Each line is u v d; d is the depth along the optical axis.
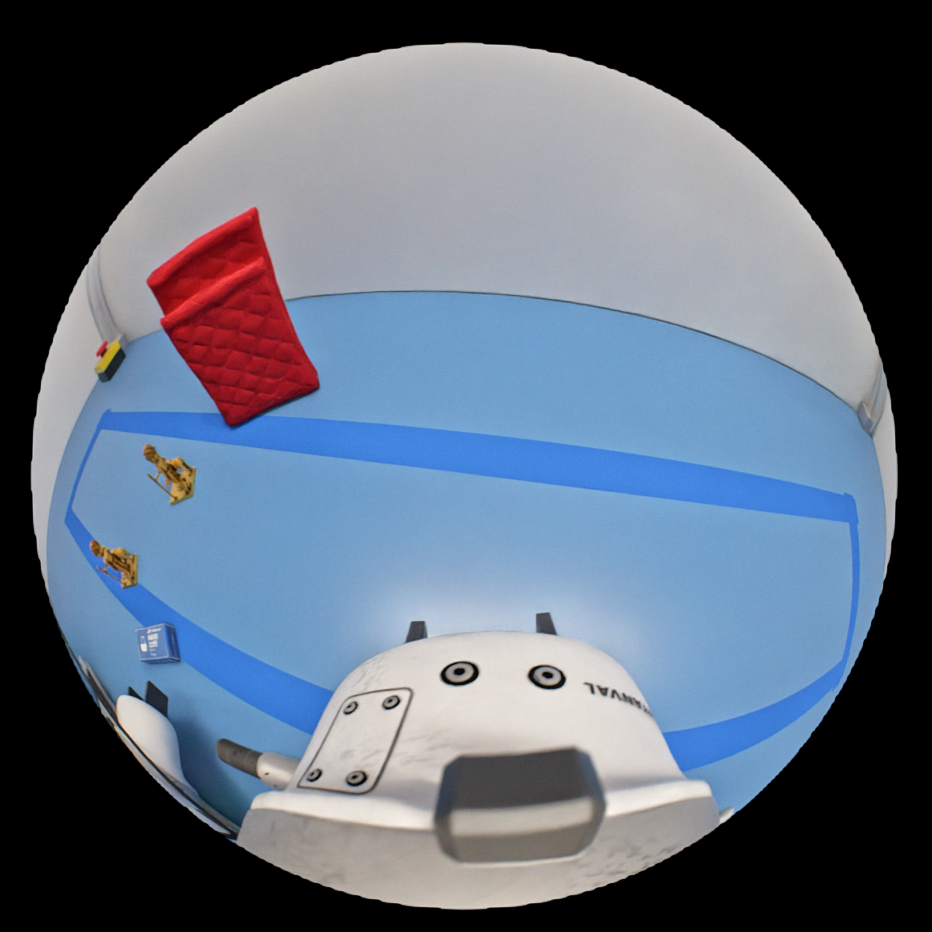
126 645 0.166
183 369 0.346
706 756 0.122
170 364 0.361
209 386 0.229
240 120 0.114
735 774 0.100
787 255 0.174
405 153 0.220
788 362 0.293
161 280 0.144
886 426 0.146
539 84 0.125
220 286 0.172
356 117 0.175
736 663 0.155
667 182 0.188
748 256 0.212
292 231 0.302
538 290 0.340
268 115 0.133
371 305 0.358
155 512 0.236
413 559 0.211
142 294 0.357
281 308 0.216
